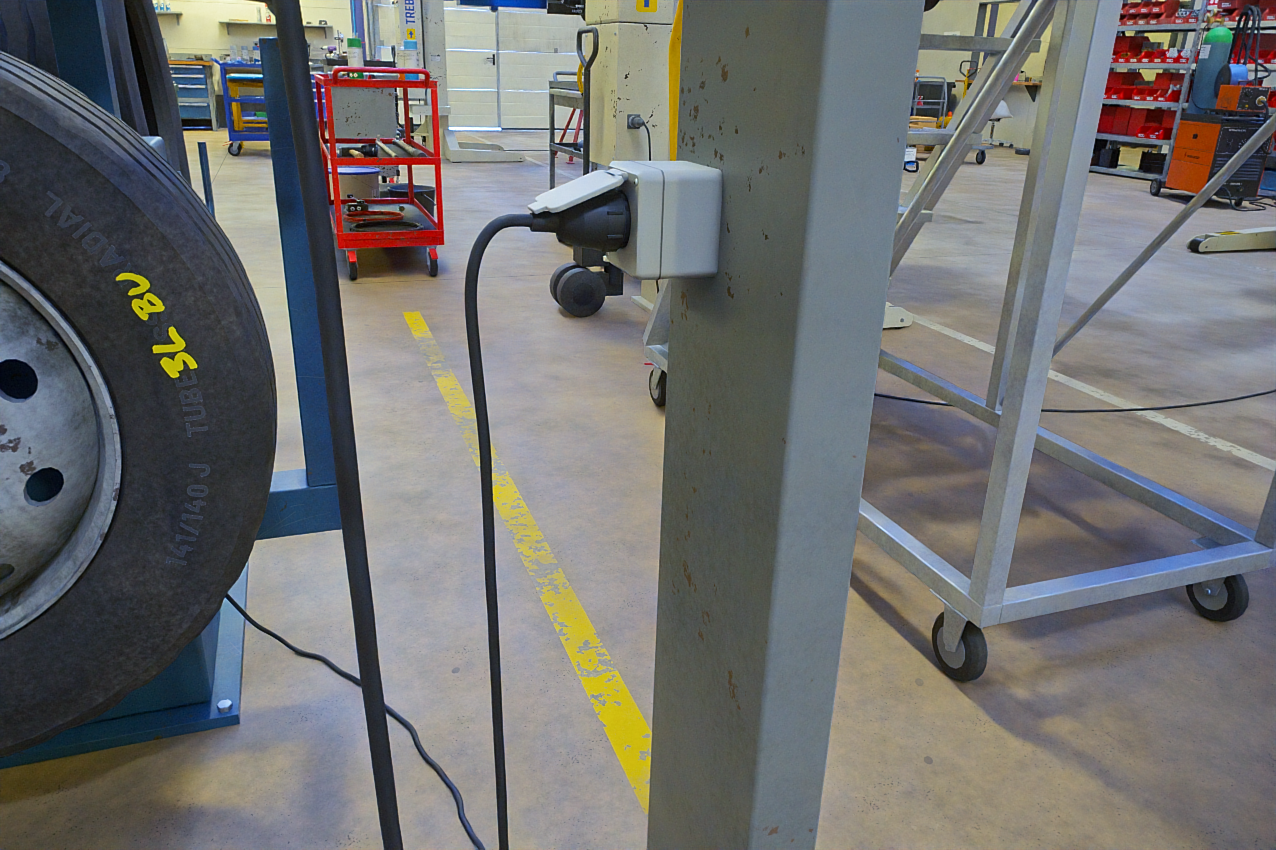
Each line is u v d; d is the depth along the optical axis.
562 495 2.287
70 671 1.060
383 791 0.602
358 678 1.577
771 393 0.574
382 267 4.722
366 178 5.446
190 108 12.462
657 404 2.892
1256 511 2.317
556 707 1.533
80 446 1.002
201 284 0.971
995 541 1.453
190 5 12.620
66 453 0.985
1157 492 1.938
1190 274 5.173
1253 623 1.834
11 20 1.618
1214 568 1.671
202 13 12.699
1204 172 7.978
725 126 0.597
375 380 3.062
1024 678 1.644
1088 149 1.246
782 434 0.565
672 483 0.751
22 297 0.958
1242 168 7.896
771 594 0.602
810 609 0.615
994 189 8.825
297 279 1.304
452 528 2.109
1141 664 1.694
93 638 1.057
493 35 14.015
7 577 1.014
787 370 0.551
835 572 0.611
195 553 1.063
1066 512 2.280
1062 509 2.295
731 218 0.602
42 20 1.631
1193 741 1.500
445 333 3.614
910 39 0.495
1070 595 1.559
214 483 1.042
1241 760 1.461
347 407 0.511
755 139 0.561
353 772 1.380
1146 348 3.707
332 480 1.425
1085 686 1.628
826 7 0.476
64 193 0.894
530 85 14.455
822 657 0.634
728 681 0.682
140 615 1.065
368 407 2.824
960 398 2.496
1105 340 3.803
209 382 1.002
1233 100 7.744
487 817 1.305
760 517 0.605
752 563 0.623
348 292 4.198
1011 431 1.395
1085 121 1.229
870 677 1.634
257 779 1.361
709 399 0.664
